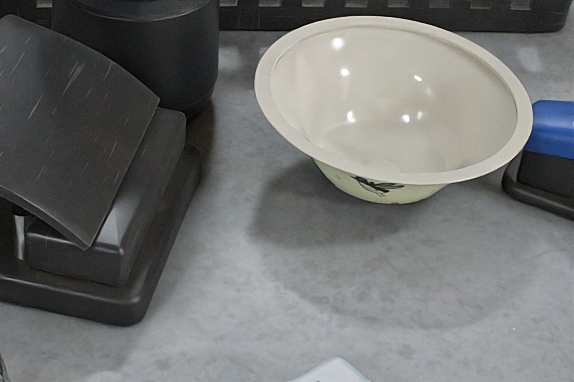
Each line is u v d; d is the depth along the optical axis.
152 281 0.562
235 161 0.650
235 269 0.591
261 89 0.610
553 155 0.624
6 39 0.587
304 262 0.598
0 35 0.588
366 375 0.547
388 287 0.590
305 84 0.642
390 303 0.582
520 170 0.640
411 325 0.573
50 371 0.534
